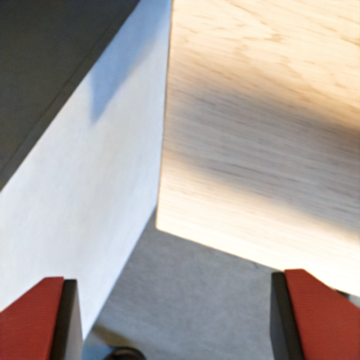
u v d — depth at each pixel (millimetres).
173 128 644
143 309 2236
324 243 674
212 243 726
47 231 797
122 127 935
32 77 760
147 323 2277
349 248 667
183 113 629
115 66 843
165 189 698
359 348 103
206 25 563
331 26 529
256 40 557
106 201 966
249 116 607
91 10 838
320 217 654
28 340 107
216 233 714
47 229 795
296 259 700
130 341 2376
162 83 1049
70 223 859
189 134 642
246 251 717
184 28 572
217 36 567
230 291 2039
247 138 623
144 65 945
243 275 1976
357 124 577
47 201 771
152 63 975
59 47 793
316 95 572
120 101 897
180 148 656
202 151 650
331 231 661
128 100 925
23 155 691
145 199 1157
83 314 1024
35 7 835
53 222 806
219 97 604
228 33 562
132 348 2390
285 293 117
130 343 2384
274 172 638
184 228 725
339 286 705
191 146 650
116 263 1108
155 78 1009
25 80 757
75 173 824
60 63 777
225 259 1958
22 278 770
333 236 664
